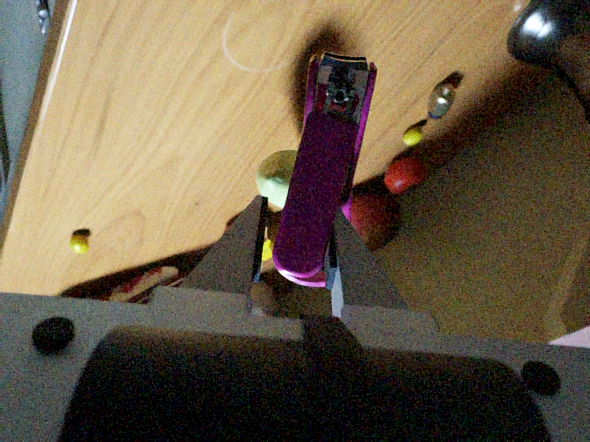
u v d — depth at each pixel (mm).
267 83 439
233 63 403
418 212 786
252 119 477
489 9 459
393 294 117
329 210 125
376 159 647
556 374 82
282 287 1006
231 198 601
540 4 463
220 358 62
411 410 59
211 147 494
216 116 454
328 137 123
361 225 668
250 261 121
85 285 671
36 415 67
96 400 55
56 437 65
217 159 516
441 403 60
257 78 428
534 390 81
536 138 639
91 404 55
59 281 633
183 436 54
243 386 58
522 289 657
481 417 59
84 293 692
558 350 89
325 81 126
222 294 106
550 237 627
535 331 645
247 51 396
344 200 153
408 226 802
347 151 123
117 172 476
